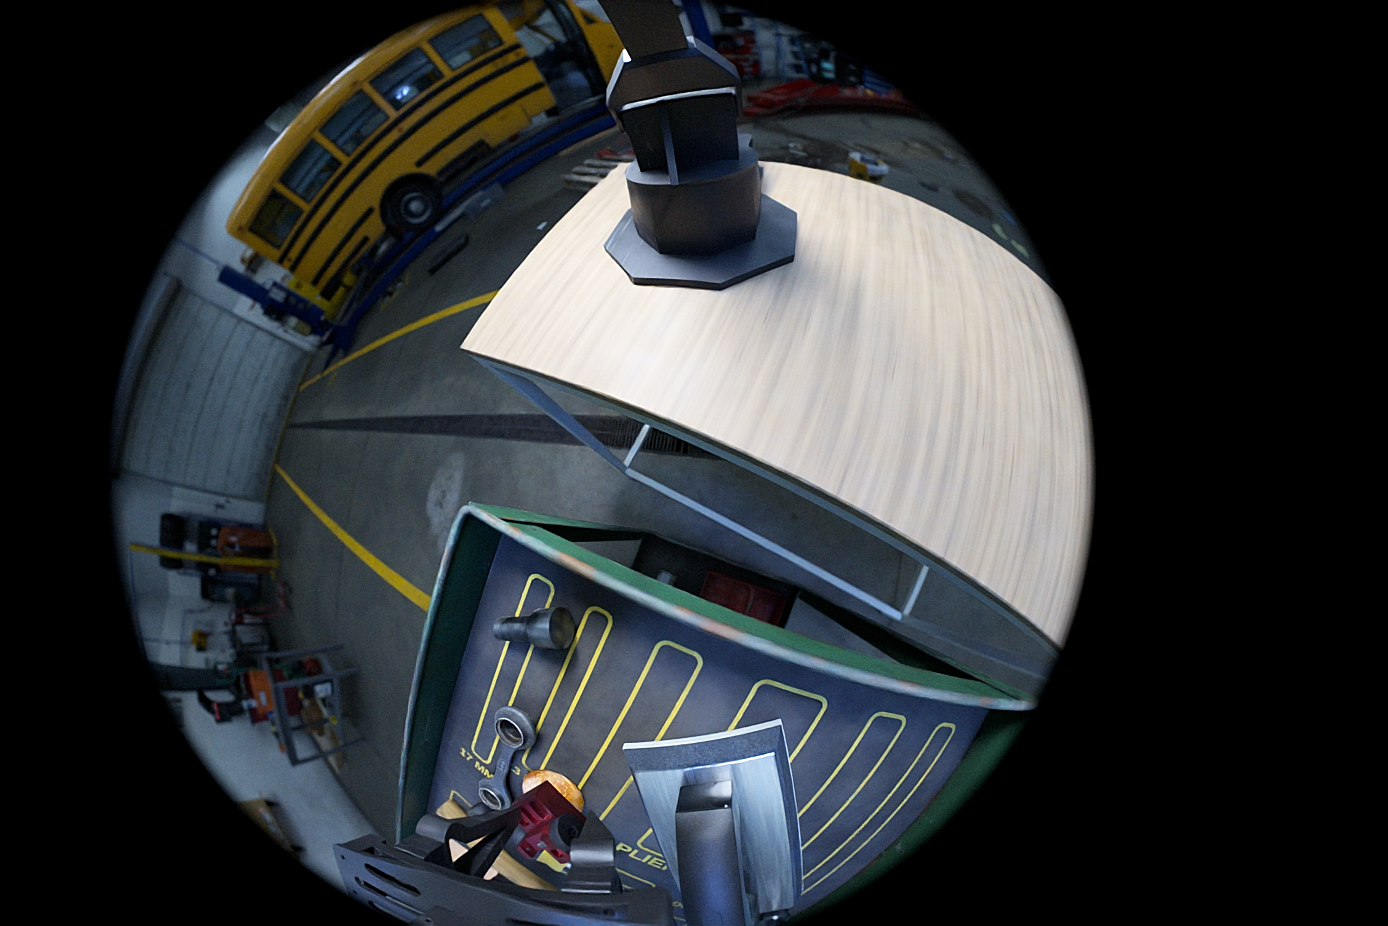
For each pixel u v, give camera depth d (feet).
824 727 0.363
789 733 0.389
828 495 0.479
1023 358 0.245
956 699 0.166
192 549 8.335
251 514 13.555
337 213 6.220
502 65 3.683
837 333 0.519
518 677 0.646
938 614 1.735
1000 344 0.292
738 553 2.883
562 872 0.408
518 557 0.726
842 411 0.490
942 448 0.374
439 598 0.596
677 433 0.714
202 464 9.306
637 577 0.566
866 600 1.911
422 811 0.616
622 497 3.541
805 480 0.499
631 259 0.772
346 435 7.722
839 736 0.341
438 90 3.789
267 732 4.877
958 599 1.643
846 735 0.335
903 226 0.450
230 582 10.778
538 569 0.695
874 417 0.457
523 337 0.899
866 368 0.479
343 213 6.389
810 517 2.657
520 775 0.566
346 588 5.859
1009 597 0.219
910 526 0.385
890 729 0.292
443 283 7.442
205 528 8.839
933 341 0.404
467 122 5.572
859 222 0.522
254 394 12.792
